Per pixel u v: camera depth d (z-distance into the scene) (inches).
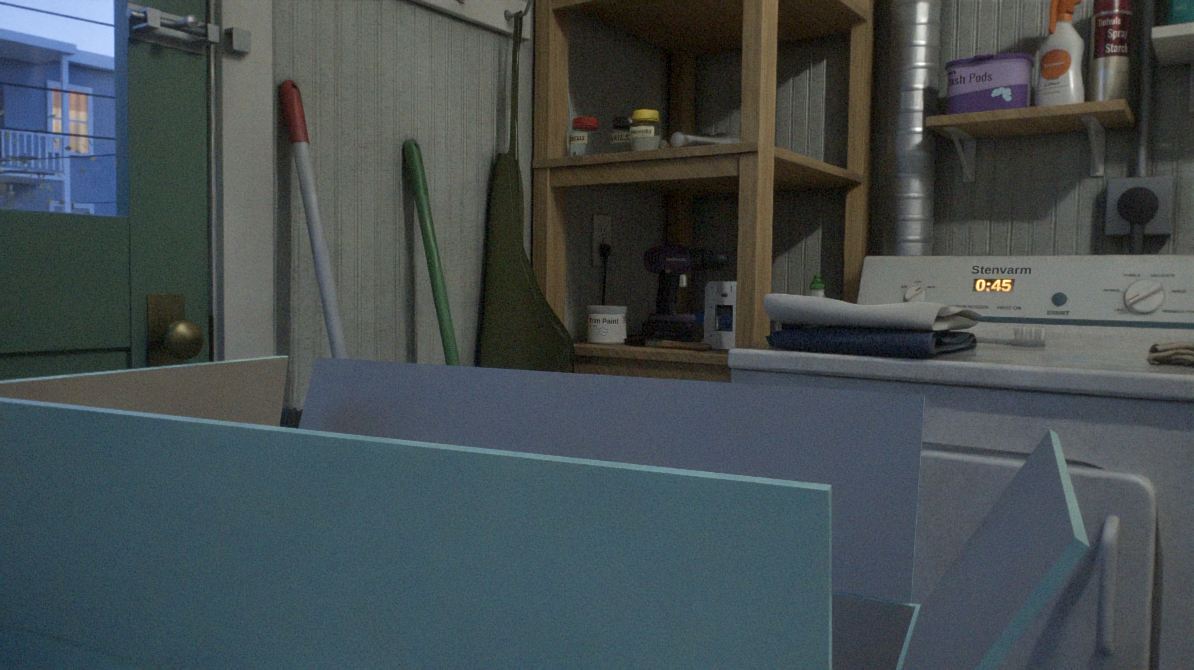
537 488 3.23
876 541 5.55
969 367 47.48
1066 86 65.76
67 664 4.71
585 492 3.15
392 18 59.43
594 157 68.05
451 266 64.96
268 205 51.56
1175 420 42.73
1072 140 71.01
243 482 3.86
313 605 3.84
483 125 67.09
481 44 66.53
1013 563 3.46
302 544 3.79
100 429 4.18
